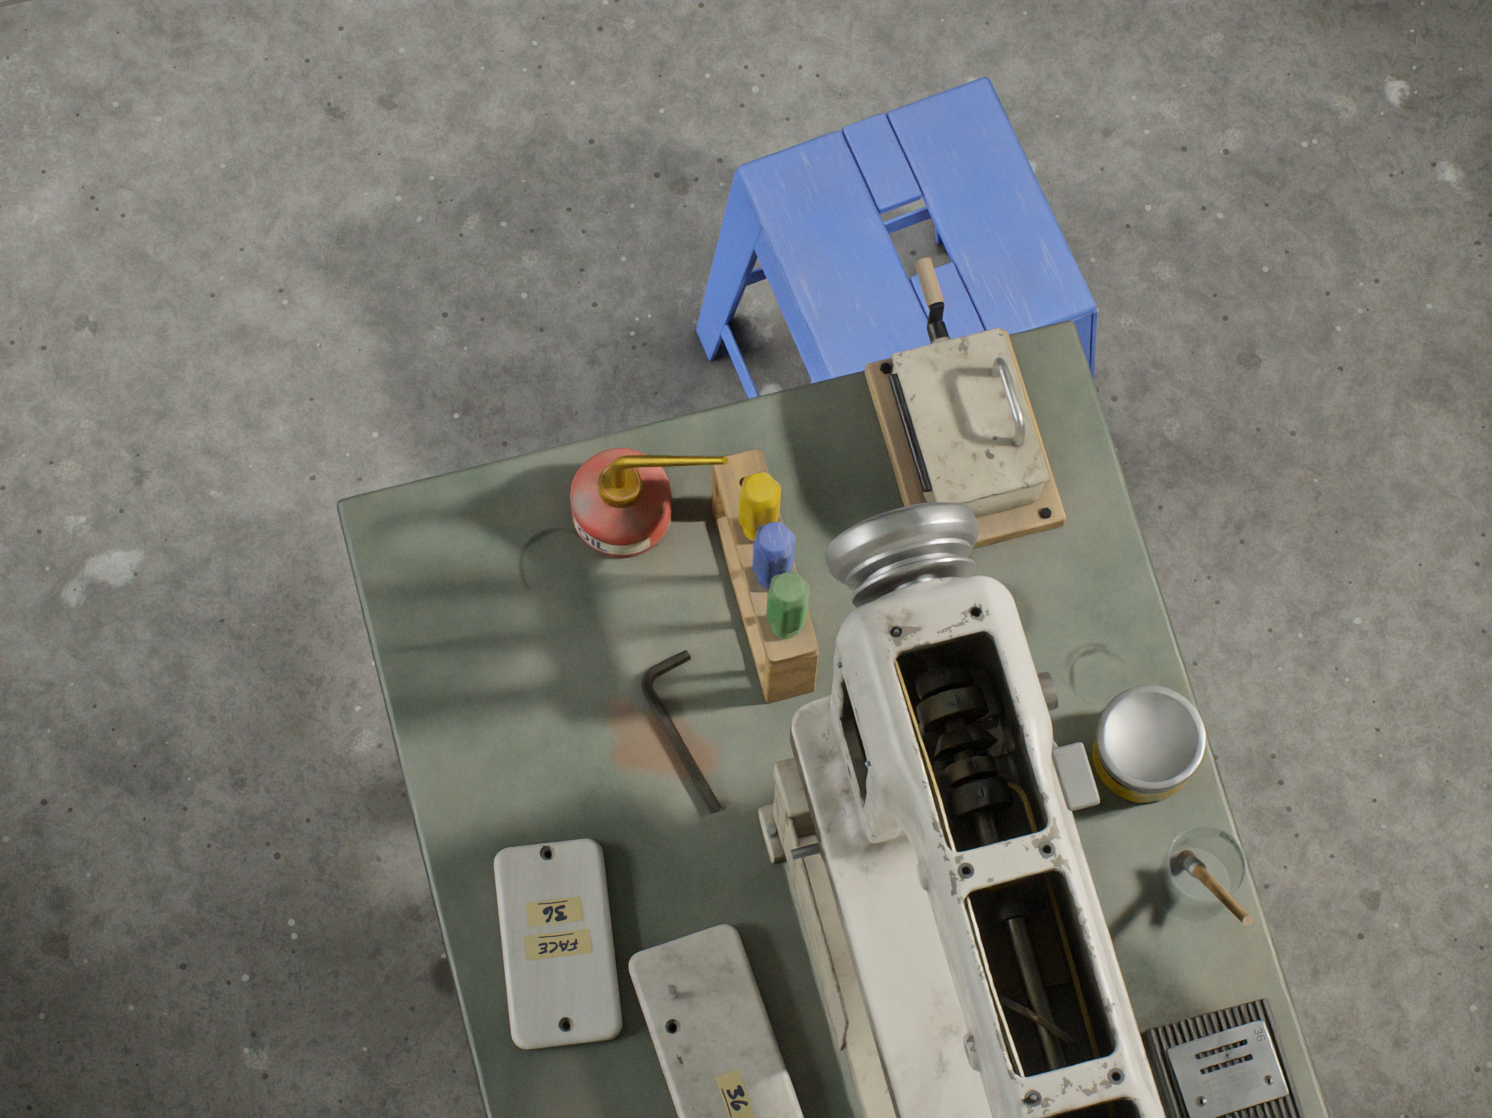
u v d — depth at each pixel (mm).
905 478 2773
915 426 2728
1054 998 2275
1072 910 2237
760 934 2675
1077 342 2834
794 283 3193
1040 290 3193
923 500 2768
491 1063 2641
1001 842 2222
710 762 2718
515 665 2741
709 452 2800
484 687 2735
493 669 2740
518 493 2787
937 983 2427
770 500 2559
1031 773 2263
